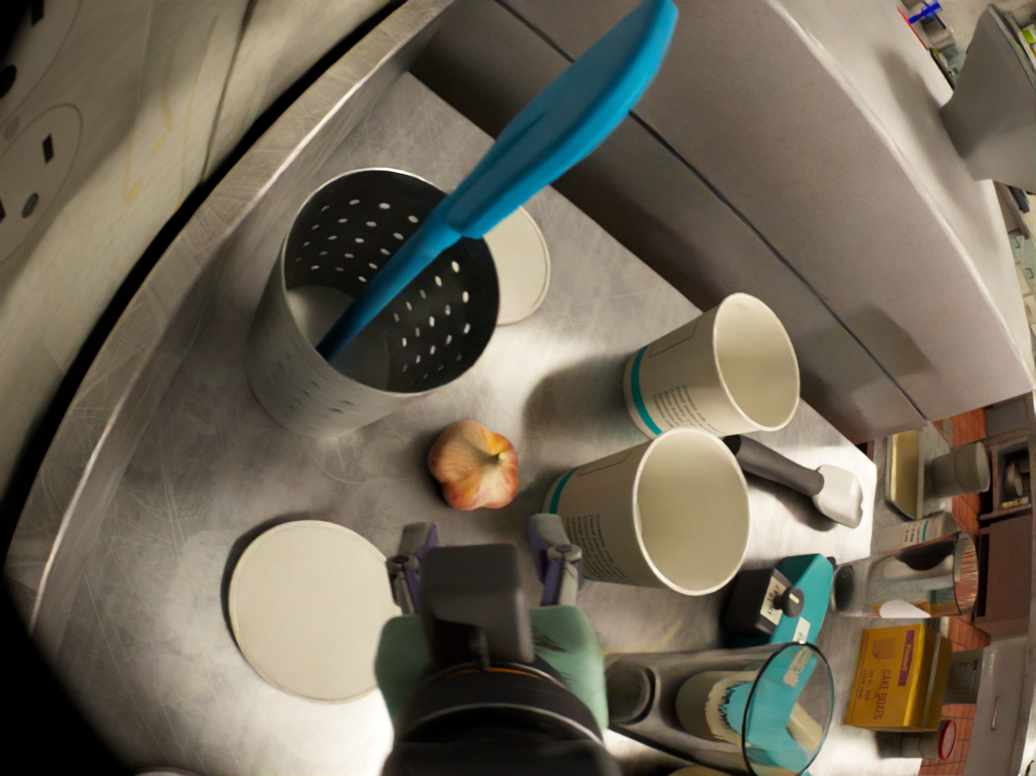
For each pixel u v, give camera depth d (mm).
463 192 177
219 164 228
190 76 140
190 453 250
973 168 606
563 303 455
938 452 2573
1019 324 565
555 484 393
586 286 476
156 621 203
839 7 461
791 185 462
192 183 213
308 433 290
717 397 397
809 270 529
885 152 411
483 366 393
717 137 446
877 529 1969
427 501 336
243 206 218
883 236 474
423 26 315
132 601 198
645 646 399
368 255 302
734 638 457
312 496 291
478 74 451
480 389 386
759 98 409
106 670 170
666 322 524
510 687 99
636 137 466
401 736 89
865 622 1760
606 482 340
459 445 332
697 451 380
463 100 475
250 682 225
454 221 168
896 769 1664
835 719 512
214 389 270
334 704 245
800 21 358
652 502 421
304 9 198
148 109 125
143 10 73
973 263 469
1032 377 554
